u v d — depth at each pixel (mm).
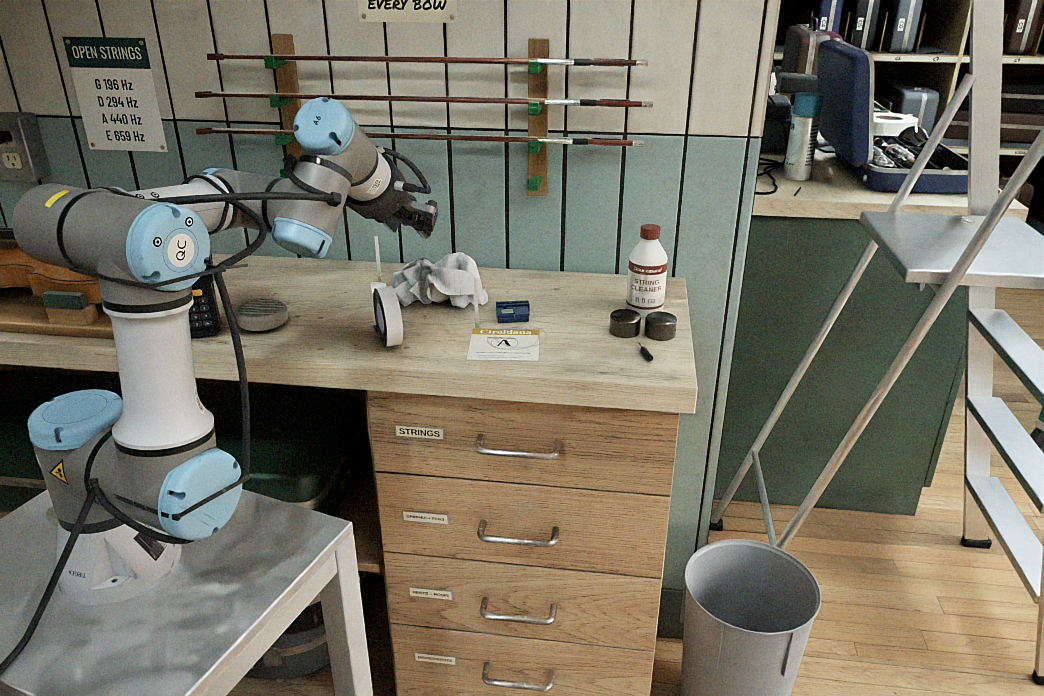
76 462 782
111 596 850
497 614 1266
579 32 1239
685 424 1529
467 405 1138
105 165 1454
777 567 1543
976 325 1712
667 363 1102
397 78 1310
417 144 1356
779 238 1862
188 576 889
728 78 1239
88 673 771
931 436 2038
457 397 1135
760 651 1373
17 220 713
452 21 1256
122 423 740
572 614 1292
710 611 1617
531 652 1344
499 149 1340
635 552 1216
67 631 818
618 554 1223
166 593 866
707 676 1458
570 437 1139
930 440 2043
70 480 789
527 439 1150
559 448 1126
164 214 665
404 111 1332
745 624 1630
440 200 1395
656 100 1269
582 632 1307
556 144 1323
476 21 1253
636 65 1249
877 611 1846
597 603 1274
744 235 1348
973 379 1837
